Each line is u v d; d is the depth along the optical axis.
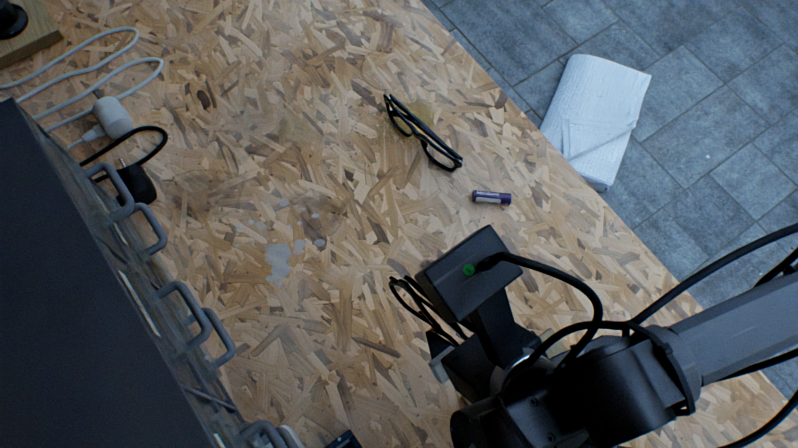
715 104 2.002
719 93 2.018
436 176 0.803
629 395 0.377
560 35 2.092
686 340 0.402
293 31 0.886
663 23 2.123
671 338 0.394
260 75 0.856
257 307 0.732
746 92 2.023
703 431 0.690
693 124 1.971
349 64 0.867
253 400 0.691
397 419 0.687
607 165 1.824
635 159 1.918
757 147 1.944
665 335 0.397
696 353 0.398
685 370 0.383
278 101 0.841
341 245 0.764
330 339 0.719
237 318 0.726
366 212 0.782
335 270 0.751
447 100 0.848
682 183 1.889
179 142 0.813
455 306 0.445
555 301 0.743
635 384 0.380
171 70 0.856
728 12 2.148
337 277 0.748
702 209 1.858
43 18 0.857
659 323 0.736
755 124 1.976
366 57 0.872
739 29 2.120
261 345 0.715
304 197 0.787
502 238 0.773
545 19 2.117
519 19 2.114
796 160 1.930
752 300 0.411
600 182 1.808
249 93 0.845
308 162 0.807
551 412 0.418
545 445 0.407
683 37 2.102
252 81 0.852
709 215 1.851
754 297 0.413
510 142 0.825
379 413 0.689
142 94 0.840
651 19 2.128
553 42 2.081
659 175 1.898
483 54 2.055
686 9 2.149
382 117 0.835
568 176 0.808
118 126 0.790
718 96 2.014
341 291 0.742
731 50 2.085
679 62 2.062
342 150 0.815
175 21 0.888
